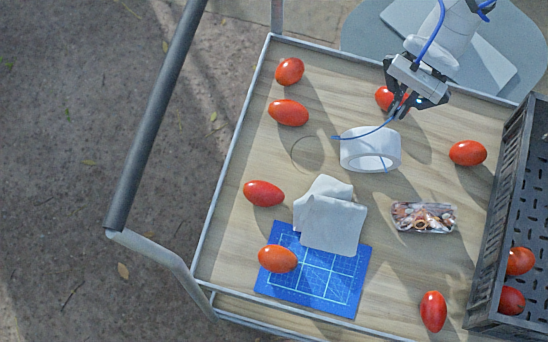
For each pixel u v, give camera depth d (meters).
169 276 1.845
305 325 1.615
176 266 0.965
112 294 1.829
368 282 1.225
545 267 1.218
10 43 2.052
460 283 1.224
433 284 1.224
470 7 0.970
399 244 1.245
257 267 1.232
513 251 1.185
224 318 1.649
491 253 1.226
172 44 0.942
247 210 1.263
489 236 1.227
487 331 1.182
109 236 0.875
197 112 1.984
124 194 0.877
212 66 2.026
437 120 1.316
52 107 1.987
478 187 1.278
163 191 1.914
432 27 1.029
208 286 1.204
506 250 1.069
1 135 1.961
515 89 1.686
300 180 1.280
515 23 1.743
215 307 1.626
